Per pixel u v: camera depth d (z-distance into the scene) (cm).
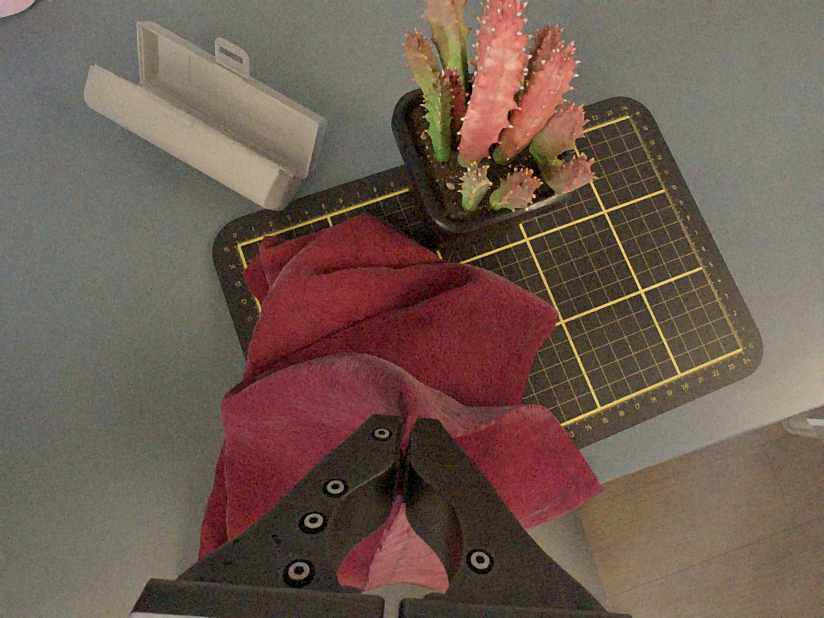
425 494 12.8
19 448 23.8
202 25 28.7
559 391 26.0
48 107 27.0
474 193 19.2
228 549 10.3
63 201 26.2
